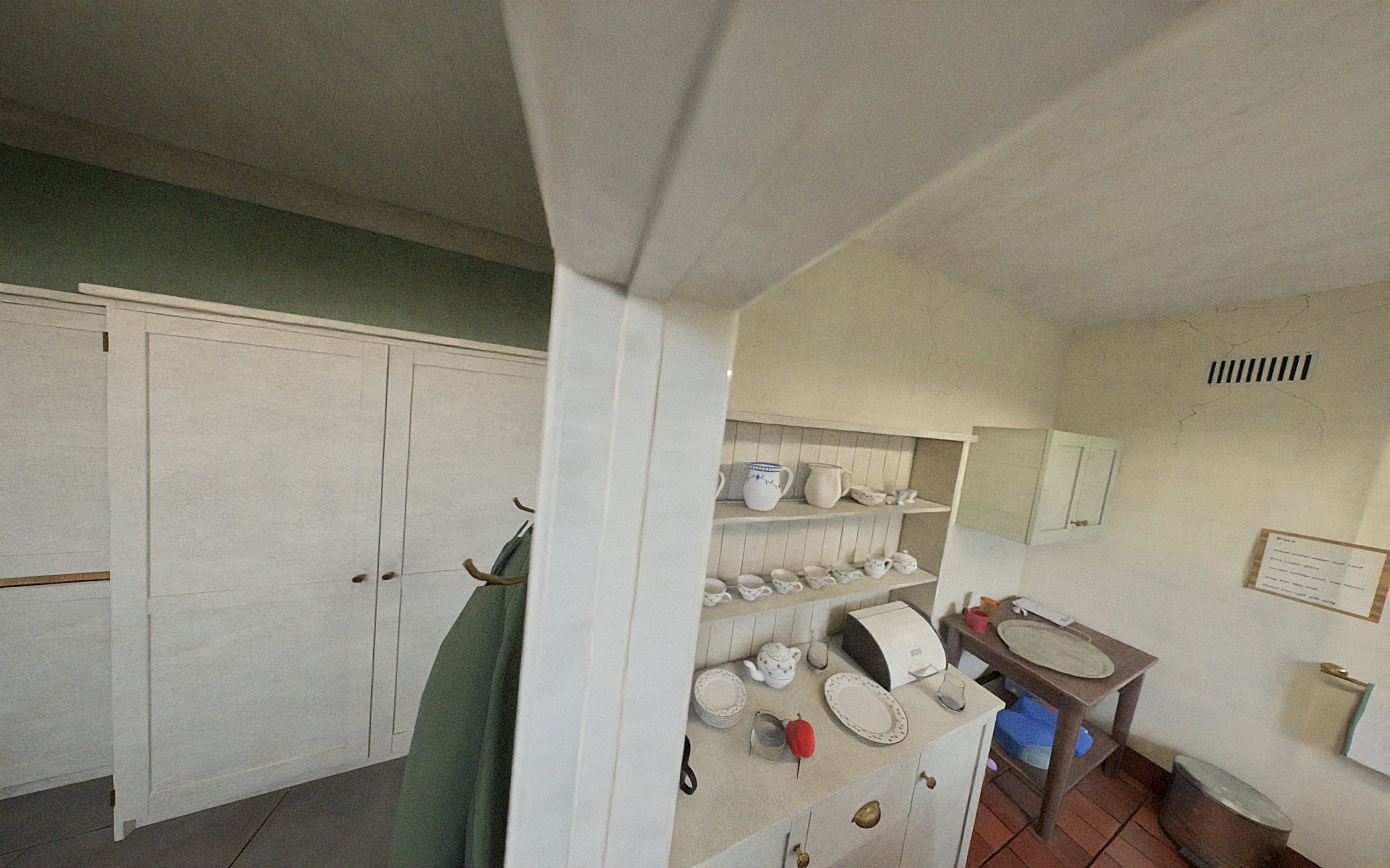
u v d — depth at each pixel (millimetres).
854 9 72
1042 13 78
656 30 88
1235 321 1404
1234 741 1323
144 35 842
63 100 1077
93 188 1251
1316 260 1069
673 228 163
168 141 1226
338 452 1130
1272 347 1323
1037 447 1361
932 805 968
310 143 1170
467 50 807
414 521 1239
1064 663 1376
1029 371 1747
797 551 1172
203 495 1016
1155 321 1604
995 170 831
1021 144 753
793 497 1135
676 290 271
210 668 1067
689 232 166
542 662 280
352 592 1183
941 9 79
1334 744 1153
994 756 1587
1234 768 1318
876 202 146
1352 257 1038
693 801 698
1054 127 706
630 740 323
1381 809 1080
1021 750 1401
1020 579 1995
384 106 989
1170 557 1503
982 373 1576
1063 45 84
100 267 1278
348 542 1169
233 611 1073
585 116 116
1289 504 1263
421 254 1657
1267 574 1284
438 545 1279
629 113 114
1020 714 1551
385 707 1265
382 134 1098
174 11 779
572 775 303
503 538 1368
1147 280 1281
